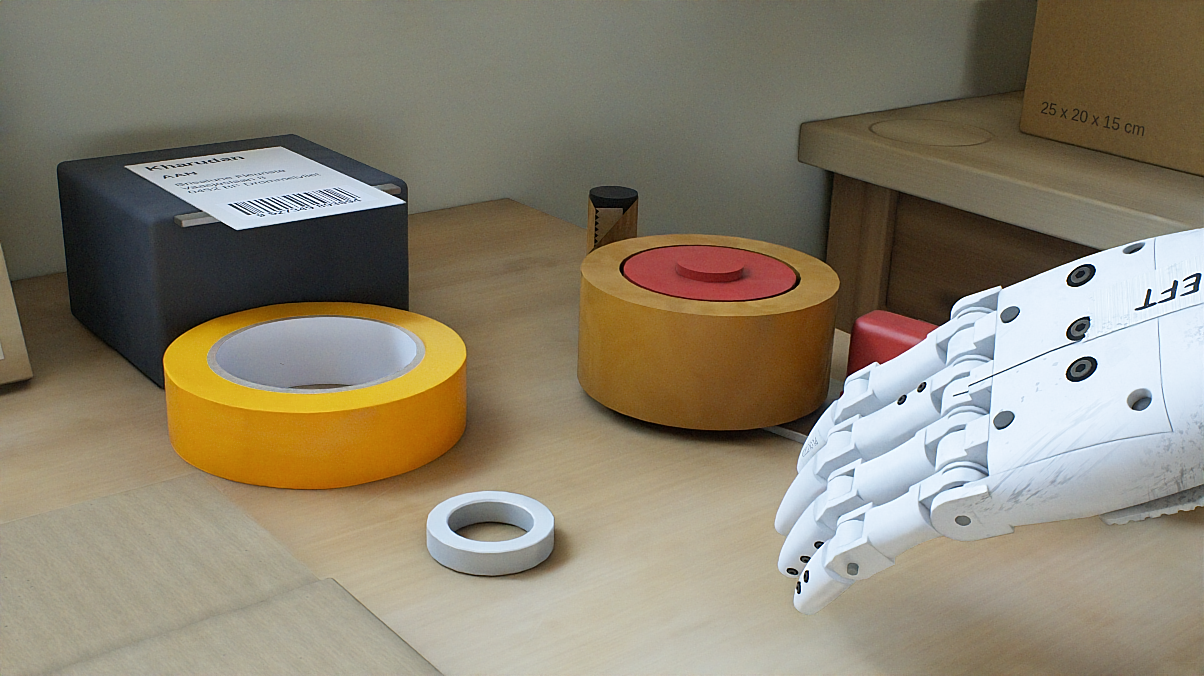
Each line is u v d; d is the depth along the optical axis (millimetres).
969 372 383
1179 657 428
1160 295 346
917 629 436
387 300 638
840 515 398
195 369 530
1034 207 892
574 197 925
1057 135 1005
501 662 411
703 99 972
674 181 978
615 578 458
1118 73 957
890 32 1074
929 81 1122
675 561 470
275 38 759
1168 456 324
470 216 843
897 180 974
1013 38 1175
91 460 522
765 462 543
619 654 417
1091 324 355
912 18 1086
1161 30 926
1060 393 345
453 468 528
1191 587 467
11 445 531
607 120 923
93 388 584
